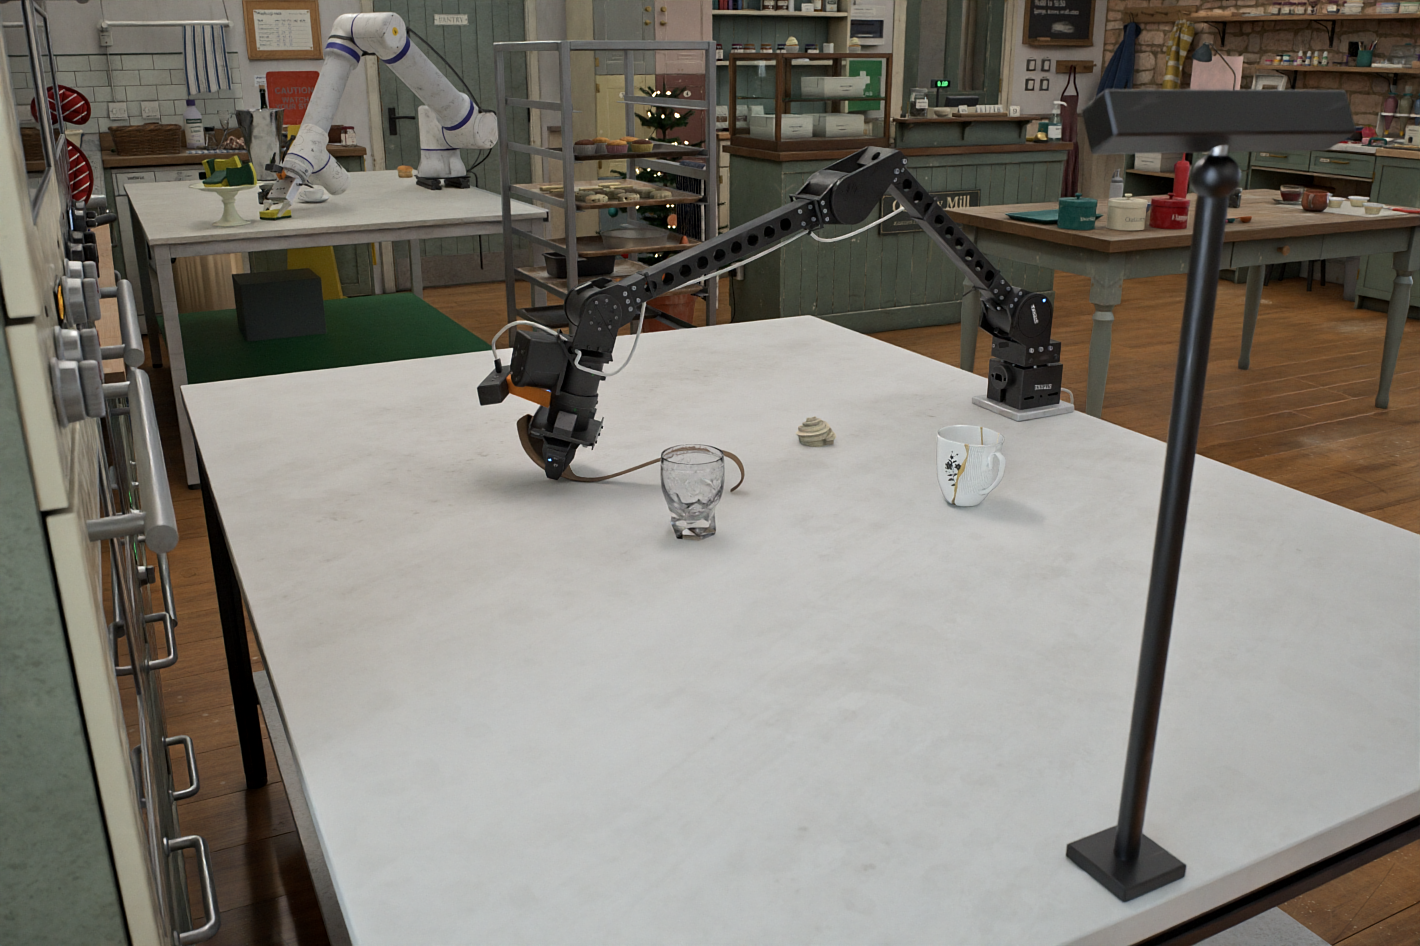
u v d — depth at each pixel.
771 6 7.500
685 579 1.331
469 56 7.017
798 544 1.425
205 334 5.097
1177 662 1.146
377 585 1.315
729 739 1.020
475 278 7.419
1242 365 5.452
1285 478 4.054
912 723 1.044
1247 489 1.603
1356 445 4.397
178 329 3.787
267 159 5.270
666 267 1.598
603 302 1.550
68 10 6.044
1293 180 7.477
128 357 1.349
